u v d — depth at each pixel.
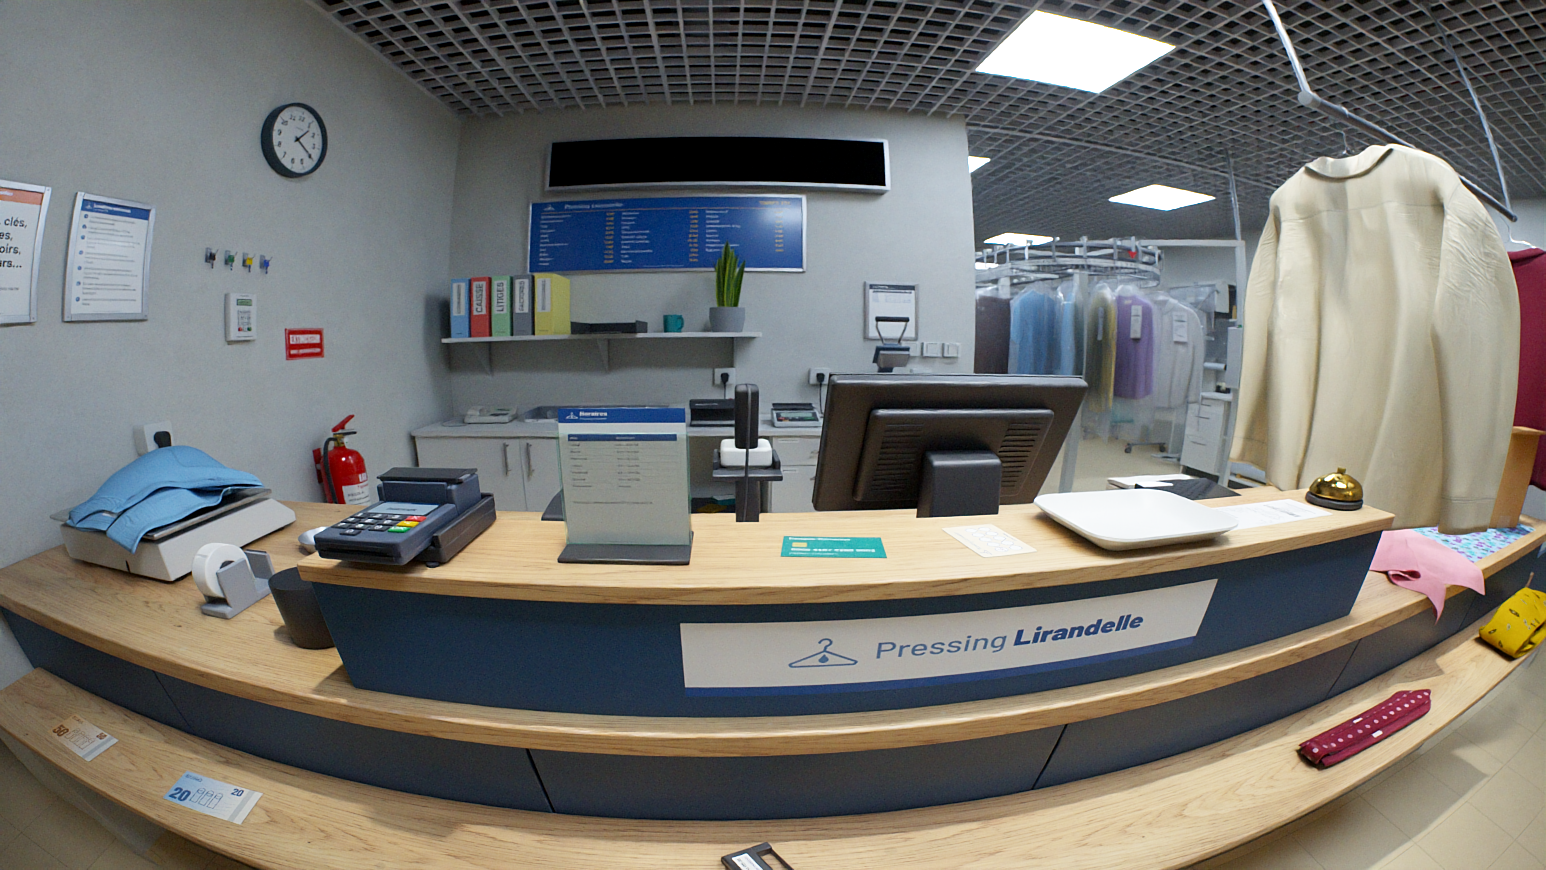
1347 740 0.410
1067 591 0.455
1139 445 5.823
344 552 0.386
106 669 0.458
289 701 0.428
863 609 0.449
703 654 0.453
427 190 2.233
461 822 0.456
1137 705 0.459
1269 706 0.522
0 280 0.477
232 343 1.224
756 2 1.478
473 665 0.452
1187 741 0.521
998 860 0.401
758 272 2.633
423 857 0.383
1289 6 0.838
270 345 1.388
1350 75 1.080
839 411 0.779
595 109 2.434
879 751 0.487
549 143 2.381
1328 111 0.542
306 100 1.273
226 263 1.151
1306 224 0.707
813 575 0.447
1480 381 0.399
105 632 0.425
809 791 0.498
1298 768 0.412
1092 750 0.508
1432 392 0.514
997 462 0.771
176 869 0.468
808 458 2.325
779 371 2.729
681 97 2.357
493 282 2.312
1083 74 1.770
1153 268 2.638
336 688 0.450
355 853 0.361
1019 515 0.588
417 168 2.102
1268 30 1.043
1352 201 0.584
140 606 0.516
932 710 0.469
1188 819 0.393
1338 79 1.149
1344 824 0.574
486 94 2.130
